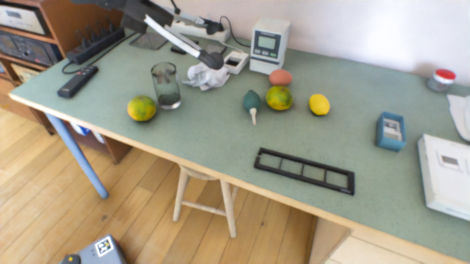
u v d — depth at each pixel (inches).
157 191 55.39
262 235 48.65
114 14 46.40
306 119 29.32
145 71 36.41
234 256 45.91
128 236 48.36
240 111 30.26
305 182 23.30
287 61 38.47
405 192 22.53
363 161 25.02
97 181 49.82
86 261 39.30
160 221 50.56
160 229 49.41
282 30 31.32
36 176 57.92
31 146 64.41
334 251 31.77
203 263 45.04
